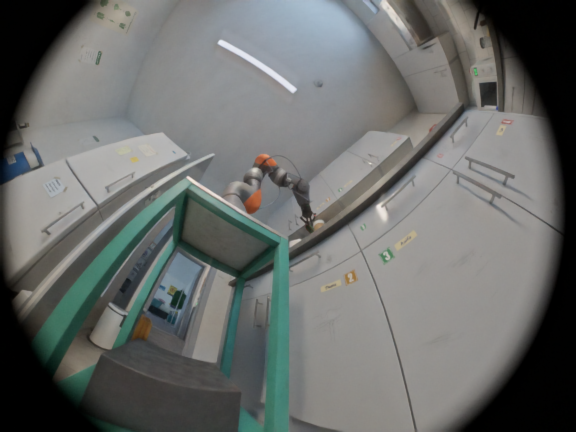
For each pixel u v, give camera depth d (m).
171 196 0.262
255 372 0.268
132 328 0.130
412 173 0.342
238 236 0.468
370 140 1.140
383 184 0.418
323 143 1.661
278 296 0.280
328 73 1.032
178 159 1.084
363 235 0.423
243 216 0.410
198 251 0.533
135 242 0.147
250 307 0.619
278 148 1.736
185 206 0.391
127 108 0.920
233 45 0.755
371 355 0.140
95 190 0.274
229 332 0.349
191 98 1.188
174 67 0.782
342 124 1.467
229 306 0.776
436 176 0.240
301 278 0.526
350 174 1.127
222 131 1.566
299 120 1.493
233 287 0.926
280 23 0.553
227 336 0.331
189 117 1.367
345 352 0.190
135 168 0.600
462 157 0.145
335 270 0.428
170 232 2.008
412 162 0.344
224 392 0.073
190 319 1.638
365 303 0.263
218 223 0.437
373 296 0.259
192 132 1.519
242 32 0.625
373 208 0.448
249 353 0.368
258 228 0.417
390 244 0.313
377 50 0.612
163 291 4.001
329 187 1.291
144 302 0.219
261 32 0.651
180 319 1.750
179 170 0.842
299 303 0.438
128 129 1.046
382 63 0.732
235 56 0.879
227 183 2.048
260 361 0.307
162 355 0.110
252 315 0.560
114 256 0.093
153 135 0.881
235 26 0.540
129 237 0.132
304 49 0.828
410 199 0.316
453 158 0.180
